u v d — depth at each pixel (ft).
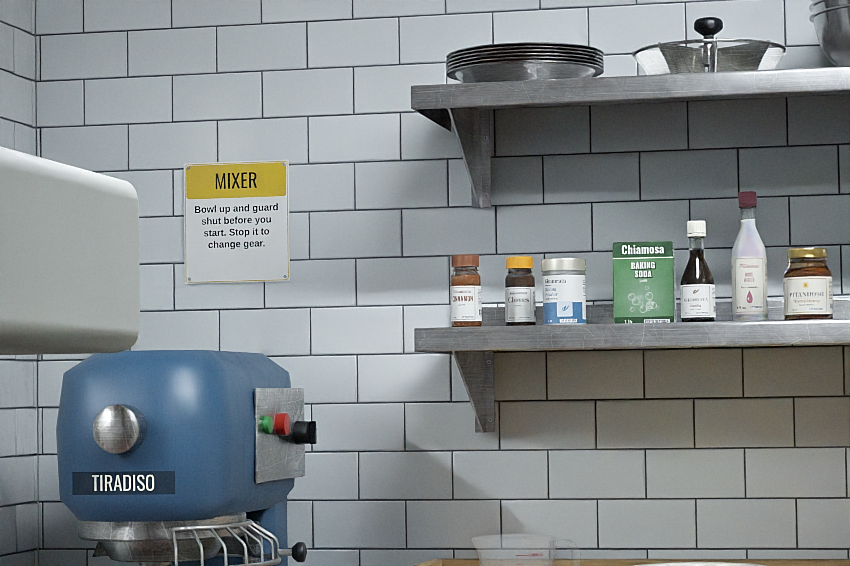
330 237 11.660
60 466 10.125
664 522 11.221
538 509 11.359
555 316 10.618
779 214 11.177
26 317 0.777
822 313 10.362
